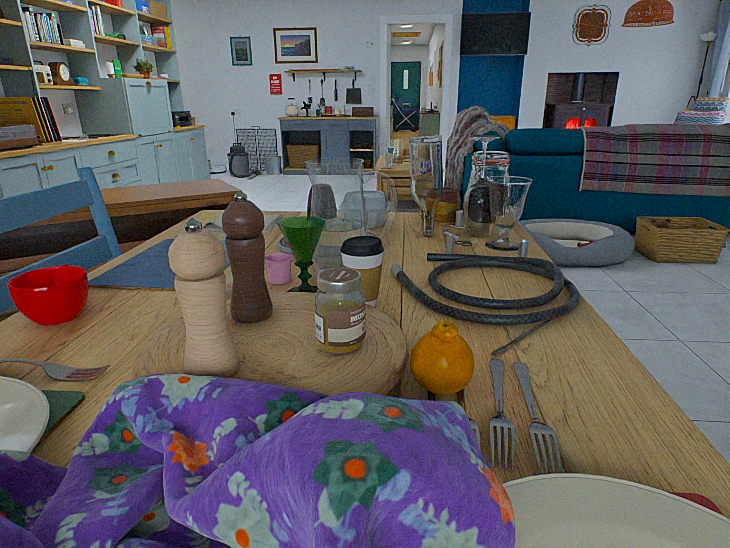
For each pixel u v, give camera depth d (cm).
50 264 100.0
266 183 633.4
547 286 83.3
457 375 50.3
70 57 420.4
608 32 642.7
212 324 47.8
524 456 44.2
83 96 431.1
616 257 311.5
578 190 366.6
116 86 425.6
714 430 162.4
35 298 66.8
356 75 689.2
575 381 55.7
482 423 48.7
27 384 50.6
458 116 483.4
